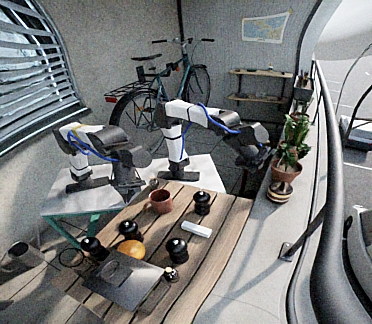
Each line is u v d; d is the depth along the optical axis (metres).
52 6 1.145
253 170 0.736
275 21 1.844
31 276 1.243
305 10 1.753
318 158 0.807
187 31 2.276
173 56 2.387
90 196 0.978
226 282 0.592
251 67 2.338
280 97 2.358
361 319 0.243
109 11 1.418
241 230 0.734
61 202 0.955
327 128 0.664
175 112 0.730
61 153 1.546
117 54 1.677
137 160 0.520
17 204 1.313
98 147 0.546
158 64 2.203
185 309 0.503
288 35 1.881
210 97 2.833
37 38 1.204
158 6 1.831
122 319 0.491
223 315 0.500
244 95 2.441
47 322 1.062
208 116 0.616
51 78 1.390
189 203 0.851
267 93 2.489
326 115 0.745
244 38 2.093
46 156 1.444
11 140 1.239
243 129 0.590
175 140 0.858
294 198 0.858
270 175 0.989
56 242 1.493
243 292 0.554
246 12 1.887
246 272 0.615
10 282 1.234
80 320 1.039
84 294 0.548
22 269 1.287
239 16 1.930
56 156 1.516
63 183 1.071
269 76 2.330
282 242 0.694
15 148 1.177
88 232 1.328
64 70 1.342
